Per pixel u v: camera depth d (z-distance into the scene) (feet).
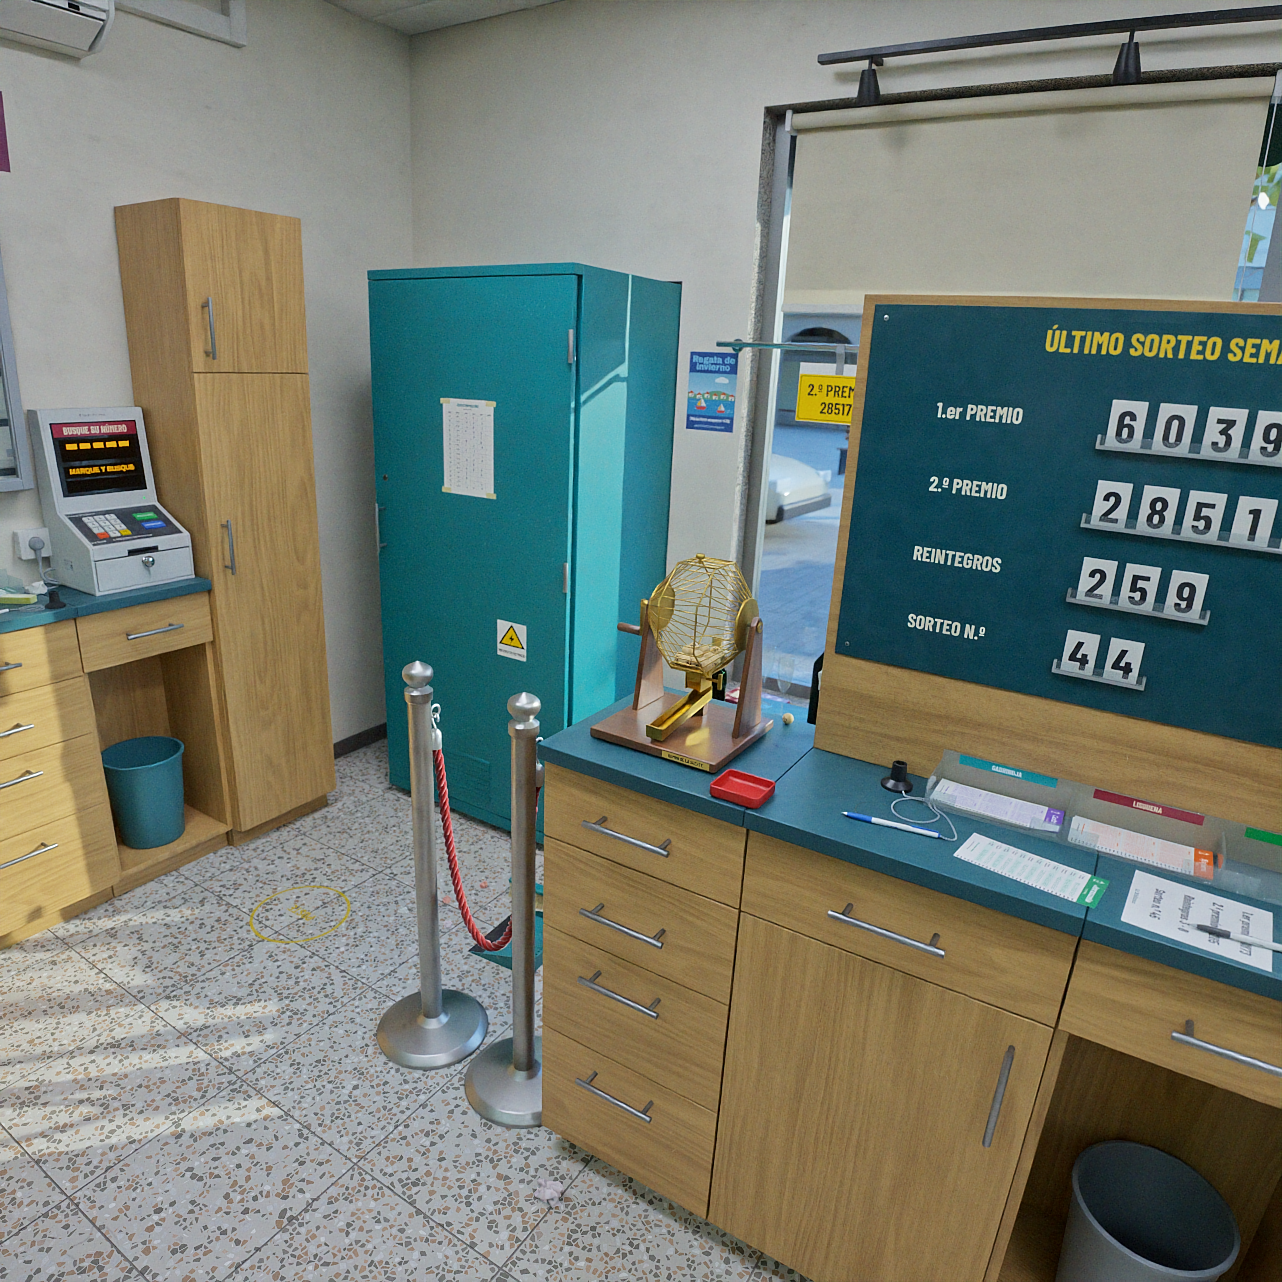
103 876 8.152
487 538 9.009
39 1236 5.101
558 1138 6.094
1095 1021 3.639
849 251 8.473
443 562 9.438
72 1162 5.624
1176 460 3.708
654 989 4.989
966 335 4.044
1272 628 3.661
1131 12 6.578
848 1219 4.635
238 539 8.593
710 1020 4.817
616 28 8.908
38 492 7.929
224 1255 5.099
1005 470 4.100
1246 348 3.470
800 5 7.893
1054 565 4.085
